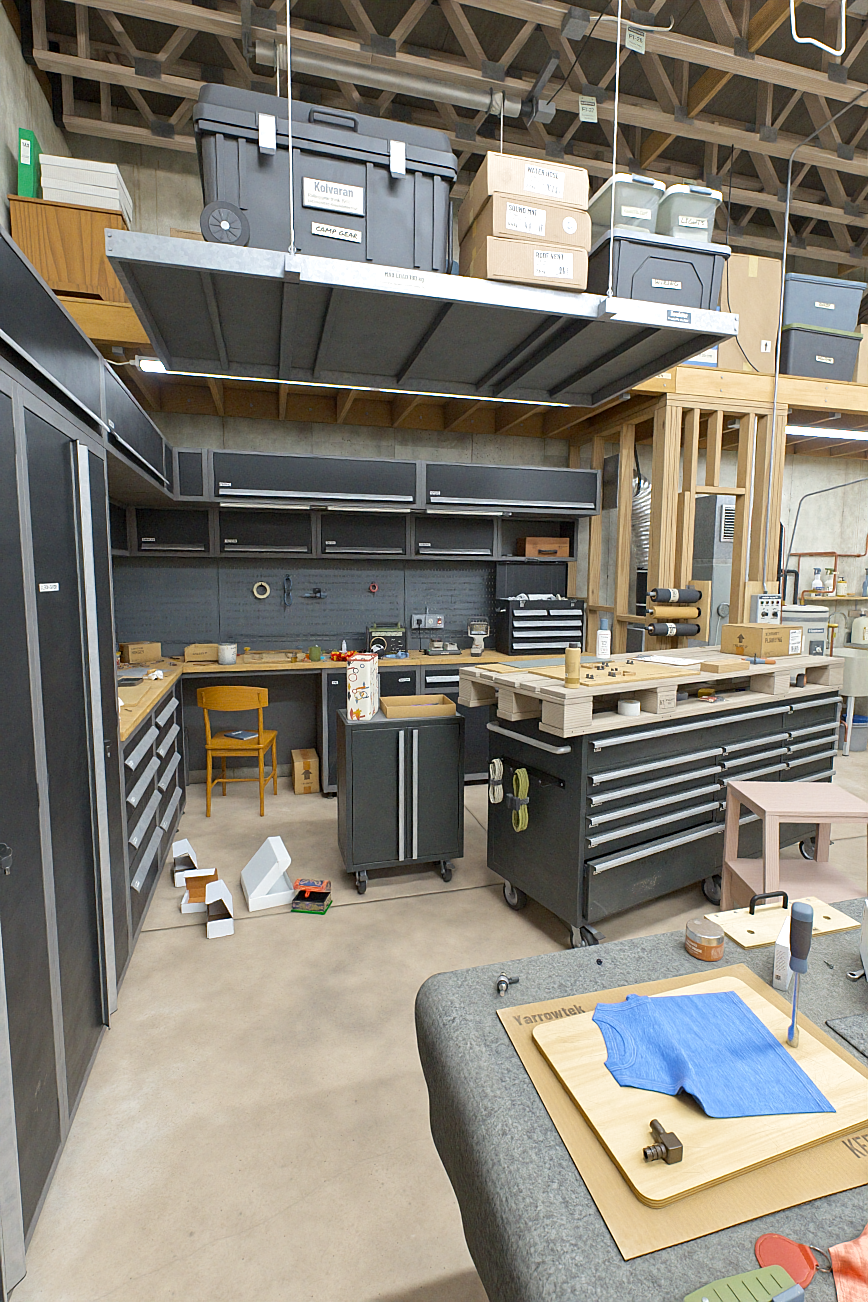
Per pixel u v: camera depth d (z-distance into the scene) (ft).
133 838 7.990
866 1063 3.135
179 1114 5.839
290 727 15.378
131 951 7.881
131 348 10.887
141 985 7.653
